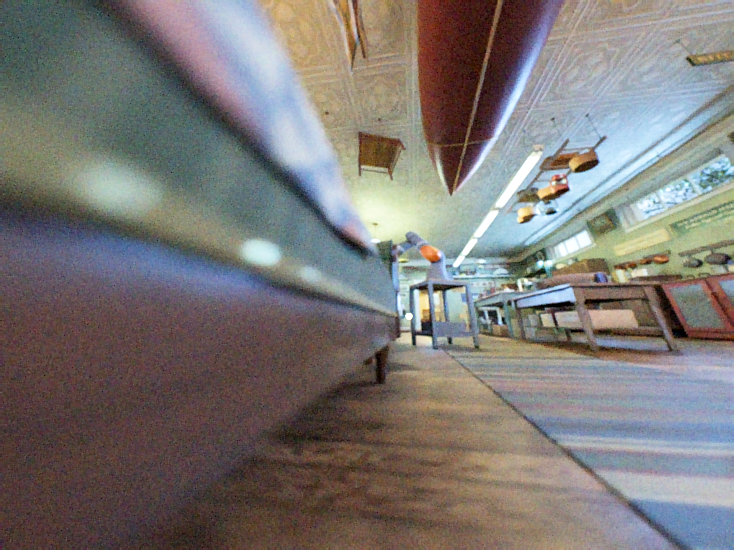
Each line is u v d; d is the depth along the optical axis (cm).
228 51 6.8
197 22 5.8
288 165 9.5
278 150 8.9
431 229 510.8
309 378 12.1
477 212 432.6
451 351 140.2
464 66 141.6
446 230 516.5
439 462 29.2
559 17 156.5
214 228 6.1
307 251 12.1
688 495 23.1
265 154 8.9
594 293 159.3
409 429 38.3
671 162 290.6
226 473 27.2
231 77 6.8
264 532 19.5
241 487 24.9
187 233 5.4
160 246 45.3
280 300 9.8
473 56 136.1
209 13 6.2
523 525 20.1
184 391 5.6
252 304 8.1
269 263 8.4
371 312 31.0
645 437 34.8
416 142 264.6
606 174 322.4
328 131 249.1
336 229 17.1
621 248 369.1
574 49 174.8
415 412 45.6
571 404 48.9
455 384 66.3
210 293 6.5
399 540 18.8
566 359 108.8
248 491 24.3
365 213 435.6
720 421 40.4
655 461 28.8
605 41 169.9
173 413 5.3
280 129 9.2
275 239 9.3
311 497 23.4
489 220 375.3
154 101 5.0
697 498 22.7
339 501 22.9
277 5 150.3
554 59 181.4
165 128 5.2
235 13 7.2
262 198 8.6
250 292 8.1
